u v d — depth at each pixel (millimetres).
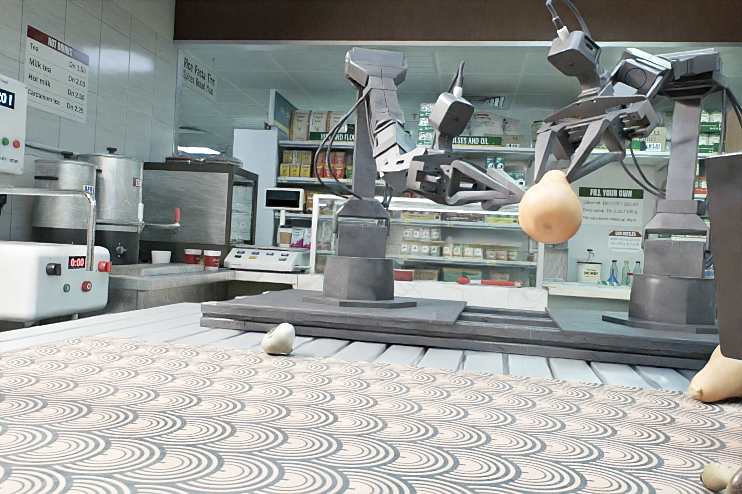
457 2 3271
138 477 394
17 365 689
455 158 828
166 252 2762
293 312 1022
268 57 4589
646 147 4672
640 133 718
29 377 637
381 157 917
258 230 5044
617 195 5110
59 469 400
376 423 541
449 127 832
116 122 2983
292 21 3407
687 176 1056
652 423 591
